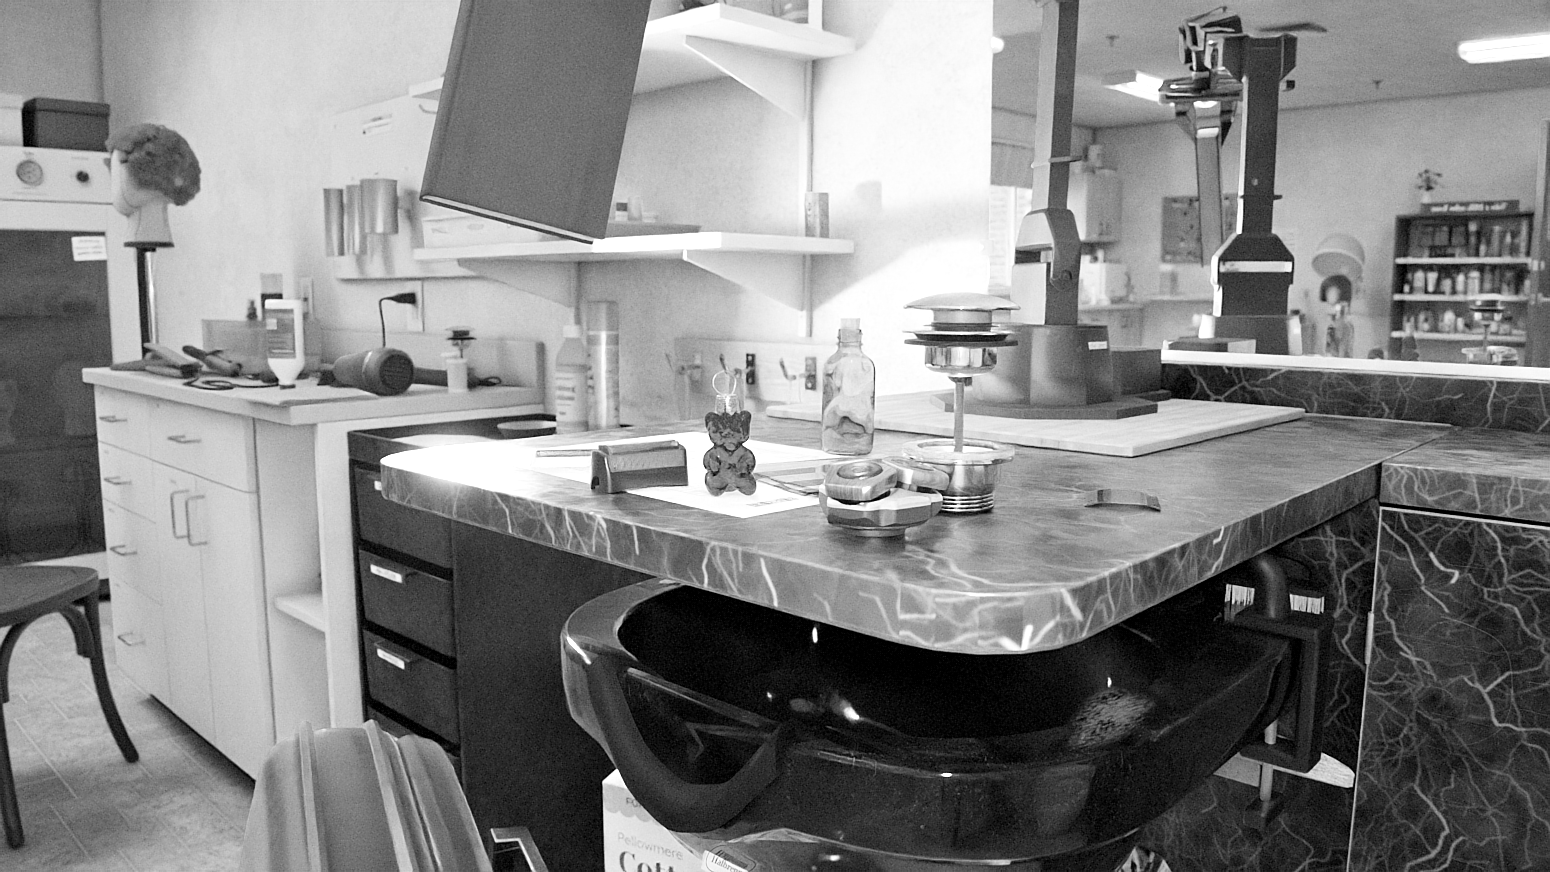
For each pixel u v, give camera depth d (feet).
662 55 5.032
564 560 5.584
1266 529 2.011
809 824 1.994
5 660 6.687
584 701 2.448
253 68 9.718
